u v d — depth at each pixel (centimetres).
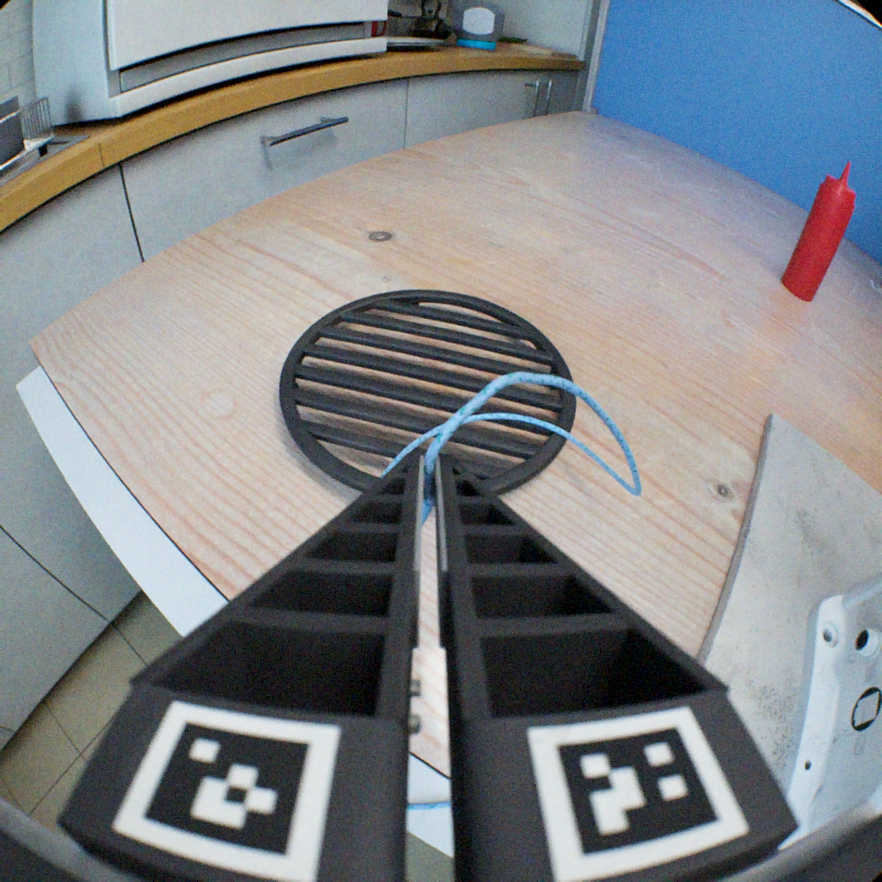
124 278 38.5
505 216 48.3
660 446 29.3
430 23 104.1
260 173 64.4
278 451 27.1
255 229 44.0
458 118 96.7
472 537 9.0
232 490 25.3
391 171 55.3
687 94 81.9
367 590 7.5
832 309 47.4
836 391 35.8
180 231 58.4
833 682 17.1
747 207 67.7
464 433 26.5
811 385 35.7
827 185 35.9
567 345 34.8
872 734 11.9
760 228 61.2
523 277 40.3
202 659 5.3
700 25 65.4
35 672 63.4
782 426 30.0
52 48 37.9
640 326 37.4
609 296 39.8
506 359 33.2
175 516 23.9
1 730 55.1
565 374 30.0
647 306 39.6
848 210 35.2
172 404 28.8
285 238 42.7
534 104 112.7
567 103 137.4
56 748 67.6
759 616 20.9
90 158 38.1
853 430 32.6
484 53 92.1
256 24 47.4
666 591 23.1
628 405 31.4
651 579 23.5
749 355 37.0
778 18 49.9
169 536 23.4
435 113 89.3
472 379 29.2
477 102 98.4
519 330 32.5
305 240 42.5
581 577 7.3
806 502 25.8
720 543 25.0
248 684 6.2
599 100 97.3
